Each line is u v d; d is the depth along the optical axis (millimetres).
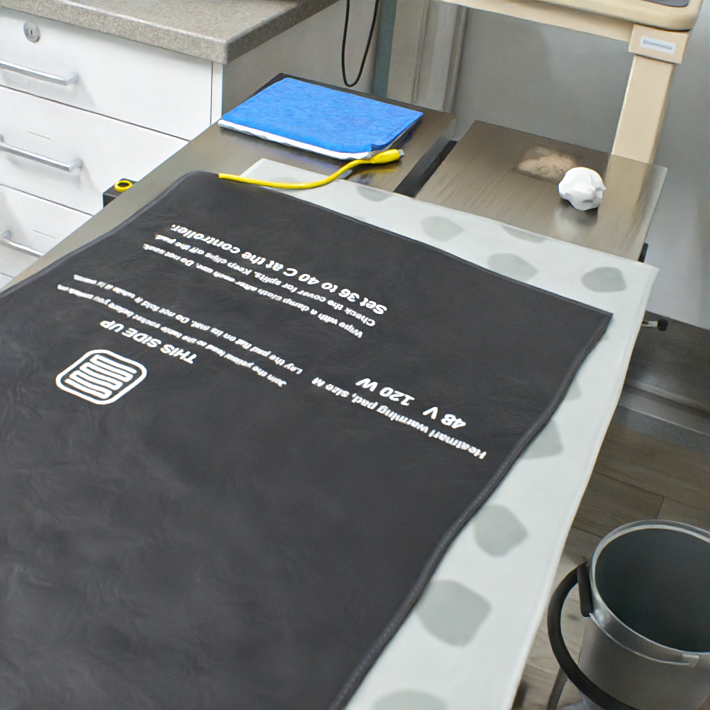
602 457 2346
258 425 979
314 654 779
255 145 1469
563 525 924
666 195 2287
